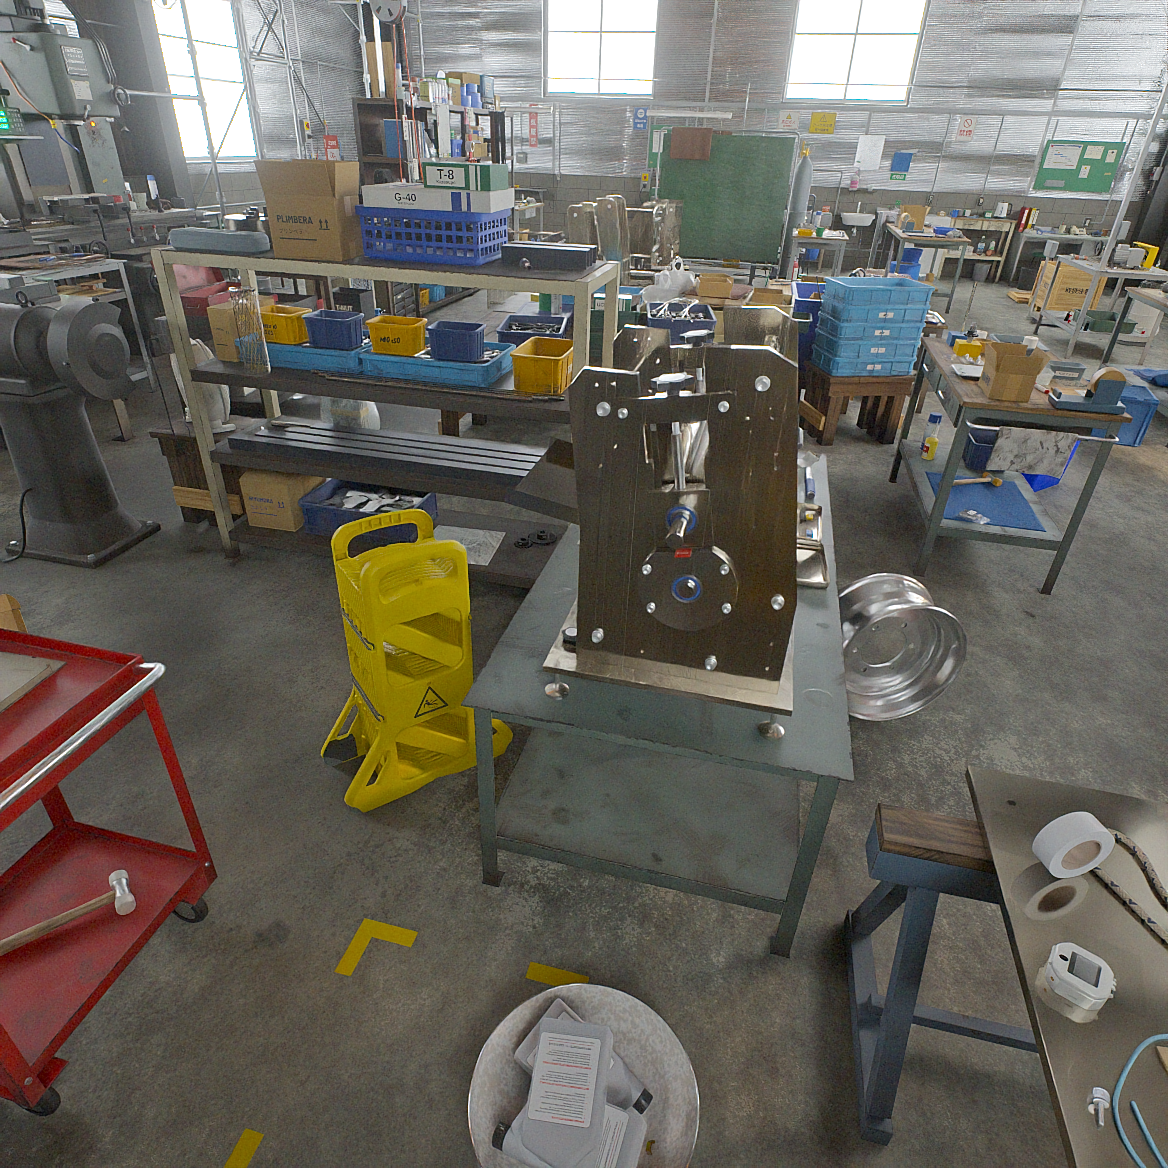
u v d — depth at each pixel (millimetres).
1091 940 1152
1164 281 7542
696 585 1444
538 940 1816
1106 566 3588
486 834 1850
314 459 3057
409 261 2650
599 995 1611
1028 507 3518
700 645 1526
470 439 3329
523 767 2058
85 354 2818
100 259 5014
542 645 1815
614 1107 1369
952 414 3226
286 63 8610
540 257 2626
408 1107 1495
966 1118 1511
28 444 3098
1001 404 2986
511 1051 1547
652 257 7564
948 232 8884
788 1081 1560
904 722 2556
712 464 1328
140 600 3056
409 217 2552
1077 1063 994
